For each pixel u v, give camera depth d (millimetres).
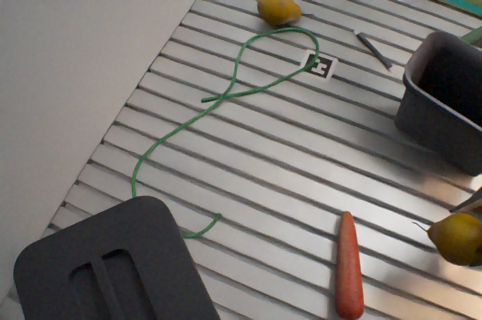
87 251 373
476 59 621
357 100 742
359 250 640
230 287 605
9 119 484
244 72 768
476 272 611
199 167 687
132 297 368
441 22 826
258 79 761
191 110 733
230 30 811
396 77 765
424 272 617
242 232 641
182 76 764
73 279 373
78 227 383
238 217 651
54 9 486
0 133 477
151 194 667
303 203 661
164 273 365
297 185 673
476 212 652
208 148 702
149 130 717
